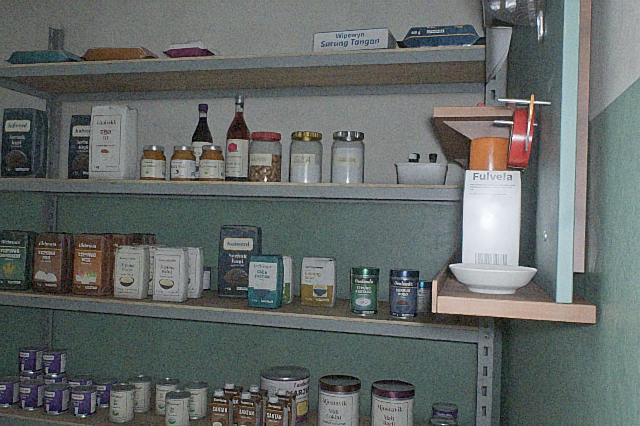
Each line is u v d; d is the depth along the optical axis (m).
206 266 2.099
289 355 2.016
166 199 2.144
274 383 1.817
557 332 0.662
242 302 1.794
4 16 2.338
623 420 0.368
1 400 1.903
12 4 2.330
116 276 1.799
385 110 1.951
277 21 2.052
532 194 0.664
